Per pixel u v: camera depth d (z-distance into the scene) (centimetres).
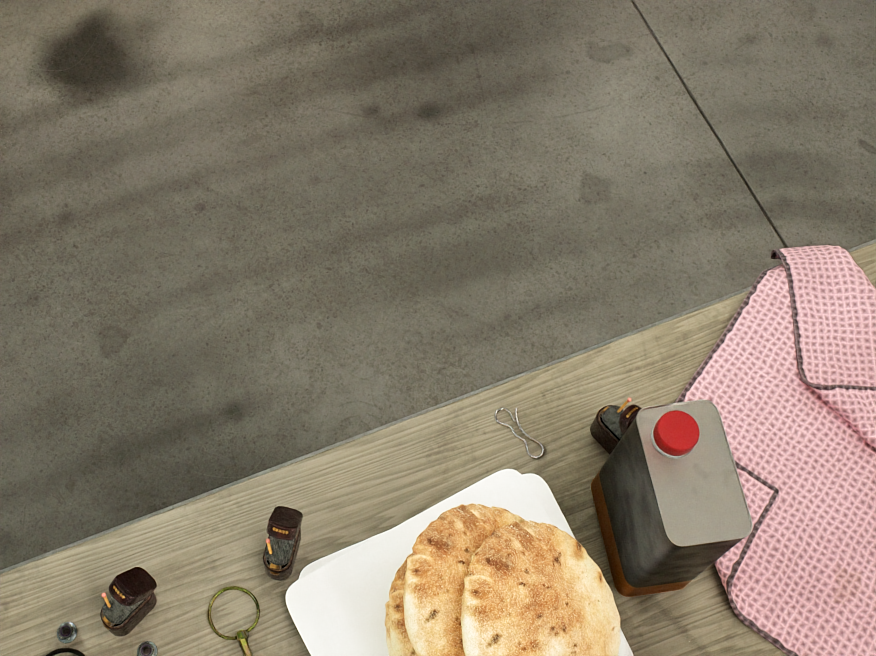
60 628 110.9
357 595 111.1
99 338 210.3
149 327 211.1
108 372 207.5
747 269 214.8
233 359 208.3
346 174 224.3
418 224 219.5
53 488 198.6
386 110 230.4
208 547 114.9
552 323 210.6
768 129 227.6
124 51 237.1
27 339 210.3
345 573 111.9
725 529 96.3
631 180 223.1
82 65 235.8
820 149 225.6
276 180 223.9
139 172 225.0
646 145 226.4
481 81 233.1
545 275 214.7
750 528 96.3
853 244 216.7
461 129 228.4
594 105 230.4
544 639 95.6
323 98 231.8
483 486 115.4
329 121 229.5
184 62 235.8
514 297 212.9
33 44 238.1
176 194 222.8
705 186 222.3
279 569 110.2
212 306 212.7
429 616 98.4
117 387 206.2
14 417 204.1
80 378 207.0
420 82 233.2
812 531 114.6
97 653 110.7
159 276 215.4
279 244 218.0
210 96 232.3
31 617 112.2
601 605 99.7
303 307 212.5
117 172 225.0
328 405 204.4
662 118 229.0
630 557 106.8
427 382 206.0
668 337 123.9
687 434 97.8
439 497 116.8
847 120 228.3
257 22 239.9
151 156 226.5
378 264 216.0
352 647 109.0
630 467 103.5
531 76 233.5
